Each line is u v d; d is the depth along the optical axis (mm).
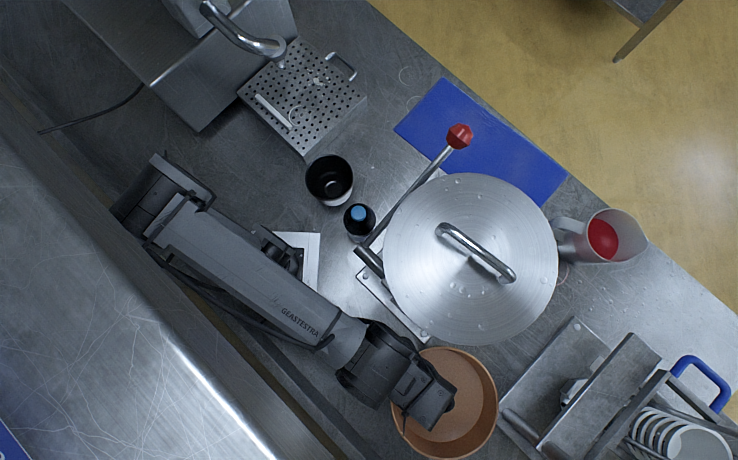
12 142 119
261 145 836
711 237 1608
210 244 368
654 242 1610
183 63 661
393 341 400
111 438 99
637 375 560
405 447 725
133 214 356
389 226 415
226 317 696
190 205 364
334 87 801
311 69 809
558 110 1722
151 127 850
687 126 1693
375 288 765
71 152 759
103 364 102
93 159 786
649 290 762
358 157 826
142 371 102
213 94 770
